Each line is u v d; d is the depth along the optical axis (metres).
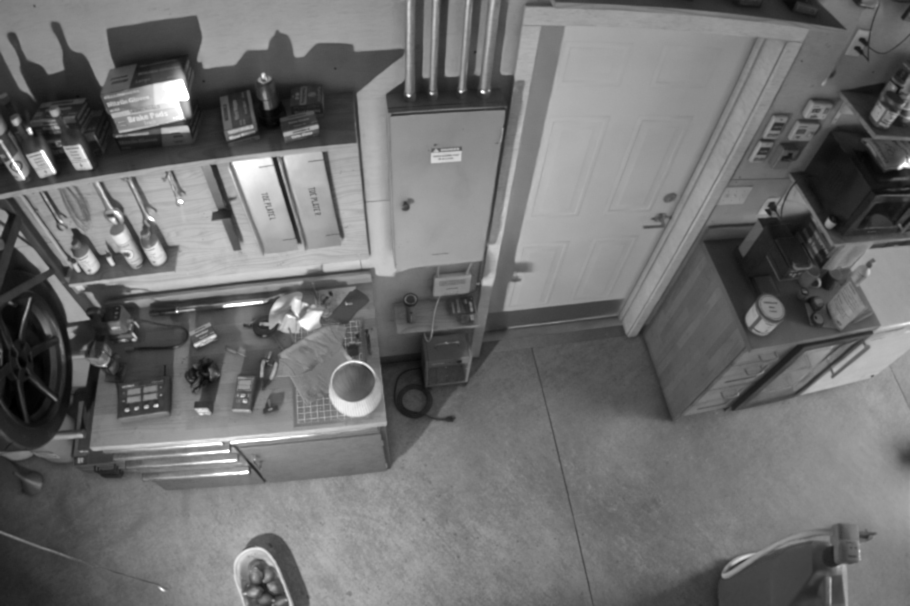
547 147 2.162
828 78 1.824
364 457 2.507
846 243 2.069
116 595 2.389
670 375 3.060
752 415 3.102
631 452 2.964
